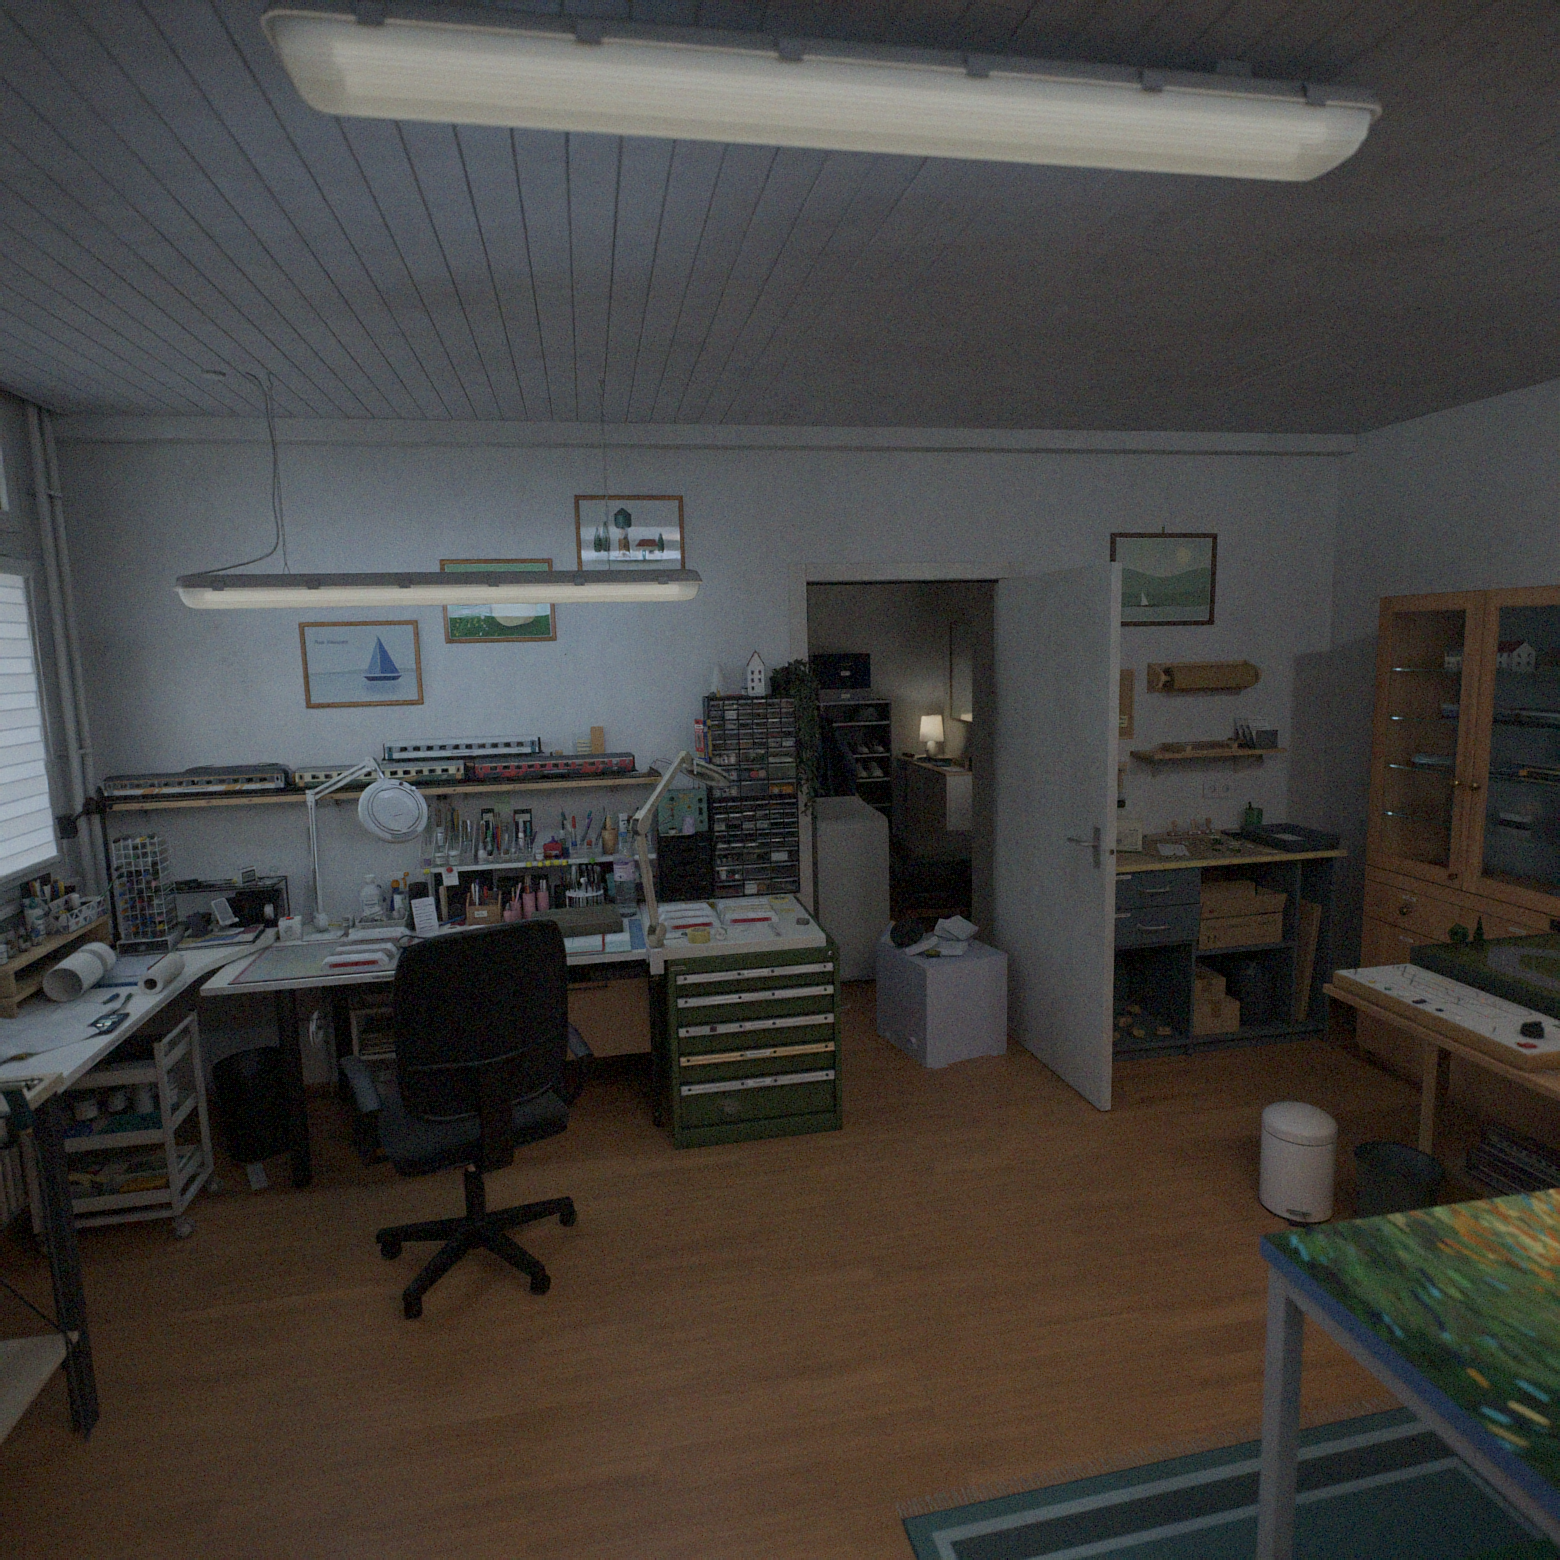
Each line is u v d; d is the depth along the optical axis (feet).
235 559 12.135
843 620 26.391
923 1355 8.062
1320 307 8.711
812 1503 6.701
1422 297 8.519
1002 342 9.495
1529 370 11.049
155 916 11.224
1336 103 4.854
